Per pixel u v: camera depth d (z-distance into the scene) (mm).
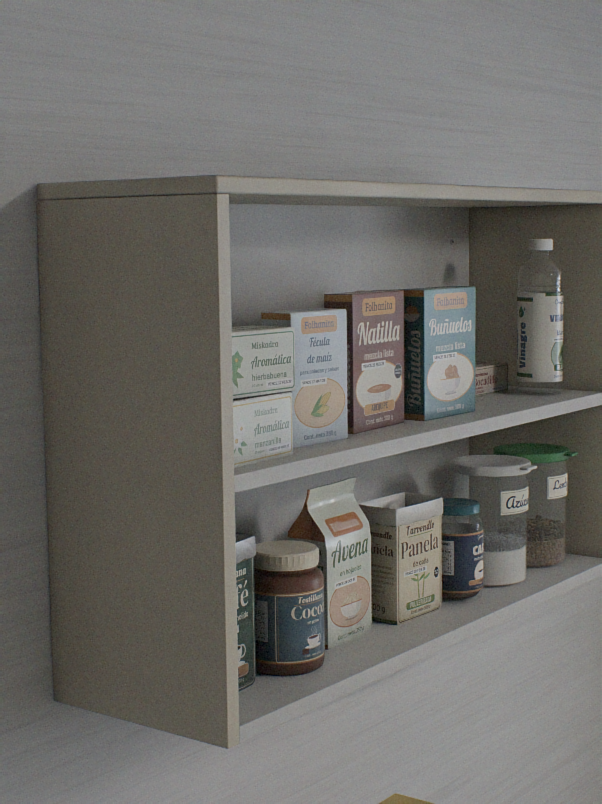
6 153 1420
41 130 1456
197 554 1364
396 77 1980
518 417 1829
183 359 1349
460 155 2133
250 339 1427
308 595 1526
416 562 1744
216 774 1751
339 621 1641
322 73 1840
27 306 1455
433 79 2058
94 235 1405
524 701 2413
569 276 2056
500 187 1731
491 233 2127
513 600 1838
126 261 1382
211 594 1358
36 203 1452
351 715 1986
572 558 2070
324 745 1937
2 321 1429
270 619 1523
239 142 1713
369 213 1932
